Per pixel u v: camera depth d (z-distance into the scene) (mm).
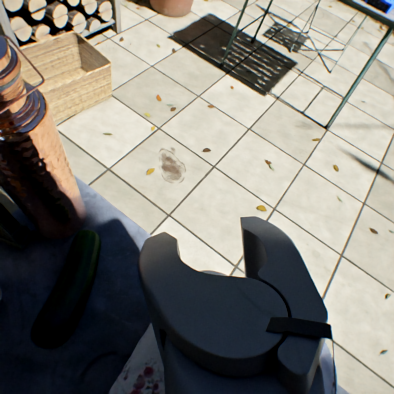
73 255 363
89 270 361
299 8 2774
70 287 339
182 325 112
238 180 1573
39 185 293
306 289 121
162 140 1627
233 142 1714
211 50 2161
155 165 1529
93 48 1591
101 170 1457
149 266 153
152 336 225
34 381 326
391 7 1296
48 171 286
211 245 1349
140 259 164
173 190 1469
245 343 101
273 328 105
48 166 282
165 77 1910
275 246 152
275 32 2460
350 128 1971
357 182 1721
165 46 2087
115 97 1738
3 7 1360
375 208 1639
